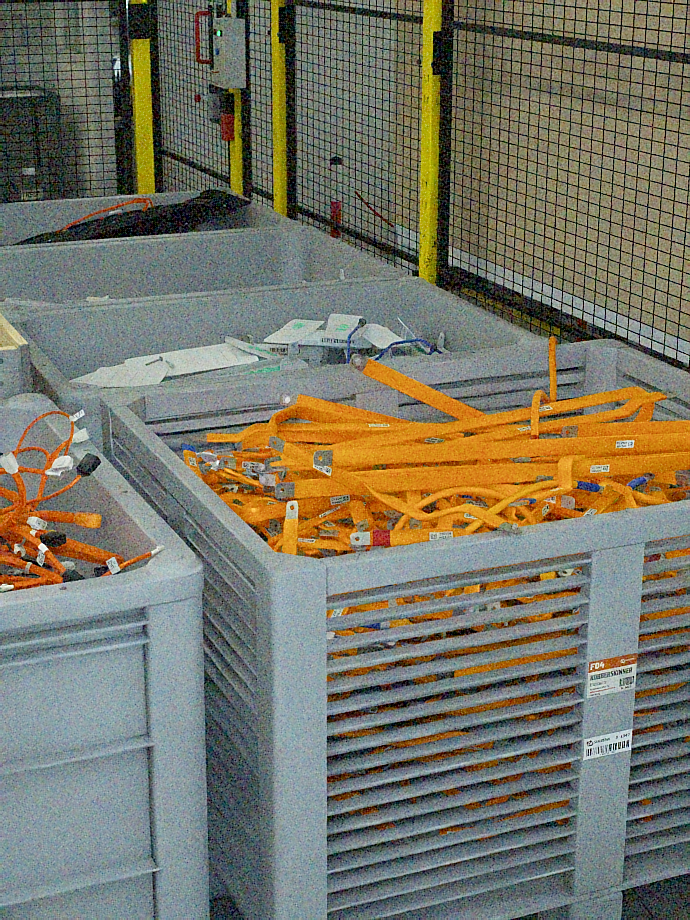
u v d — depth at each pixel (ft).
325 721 8.276
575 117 13.774
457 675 8.804
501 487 9.488
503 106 13.982
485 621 8.587
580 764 9.052
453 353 12.528
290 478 9.726
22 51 28.580
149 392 10.832
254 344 13.992
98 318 13.851
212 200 18.458
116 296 16.636
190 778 8.281
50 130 29.190
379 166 25.150
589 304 13.988
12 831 8.075
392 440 9.845
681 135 12.420
